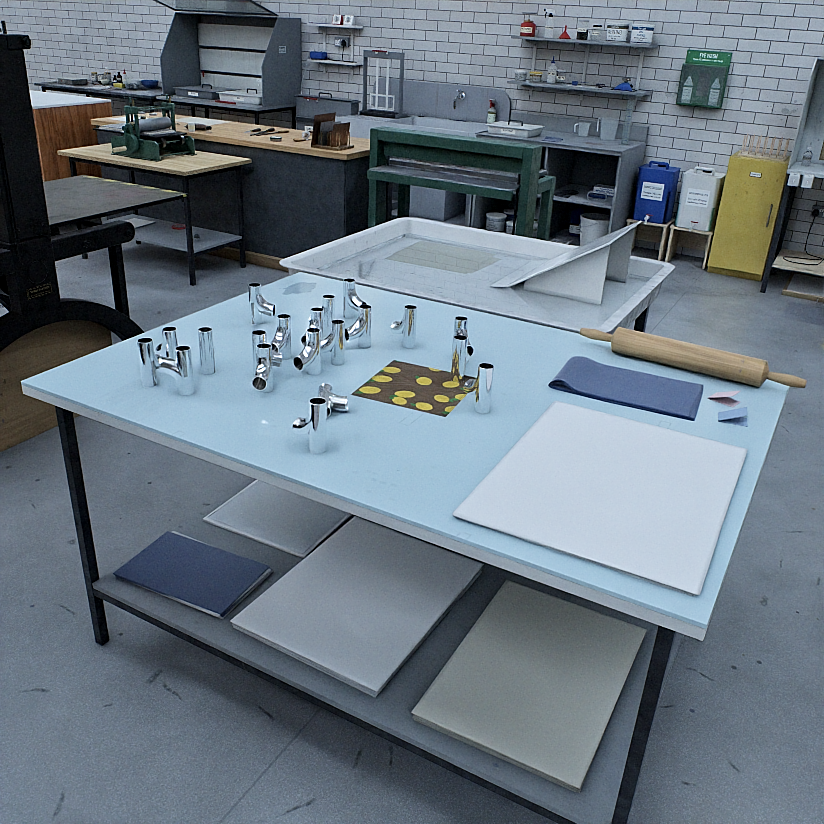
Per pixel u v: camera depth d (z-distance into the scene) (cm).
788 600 278.5
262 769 207.5
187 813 195.1
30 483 323.3
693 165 659.6
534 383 217.3
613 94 669.5
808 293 594.4
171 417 190.3
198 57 849.2
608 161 689.2
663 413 203.9
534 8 674.6
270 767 208.2
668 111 653.6
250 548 252.0
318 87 802.7
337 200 548.2
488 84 717.9
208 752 211.4
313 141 544.7
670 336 508.5
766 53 604.7
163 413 191.9
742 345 500.1
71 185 406.9
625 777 160.8
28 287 323.6
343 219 551.5
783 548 306.4
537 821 197.5
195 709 224.1
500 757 184.8
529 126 667.7
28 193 312.1
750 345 500.8
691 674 244.8
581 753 184.3
